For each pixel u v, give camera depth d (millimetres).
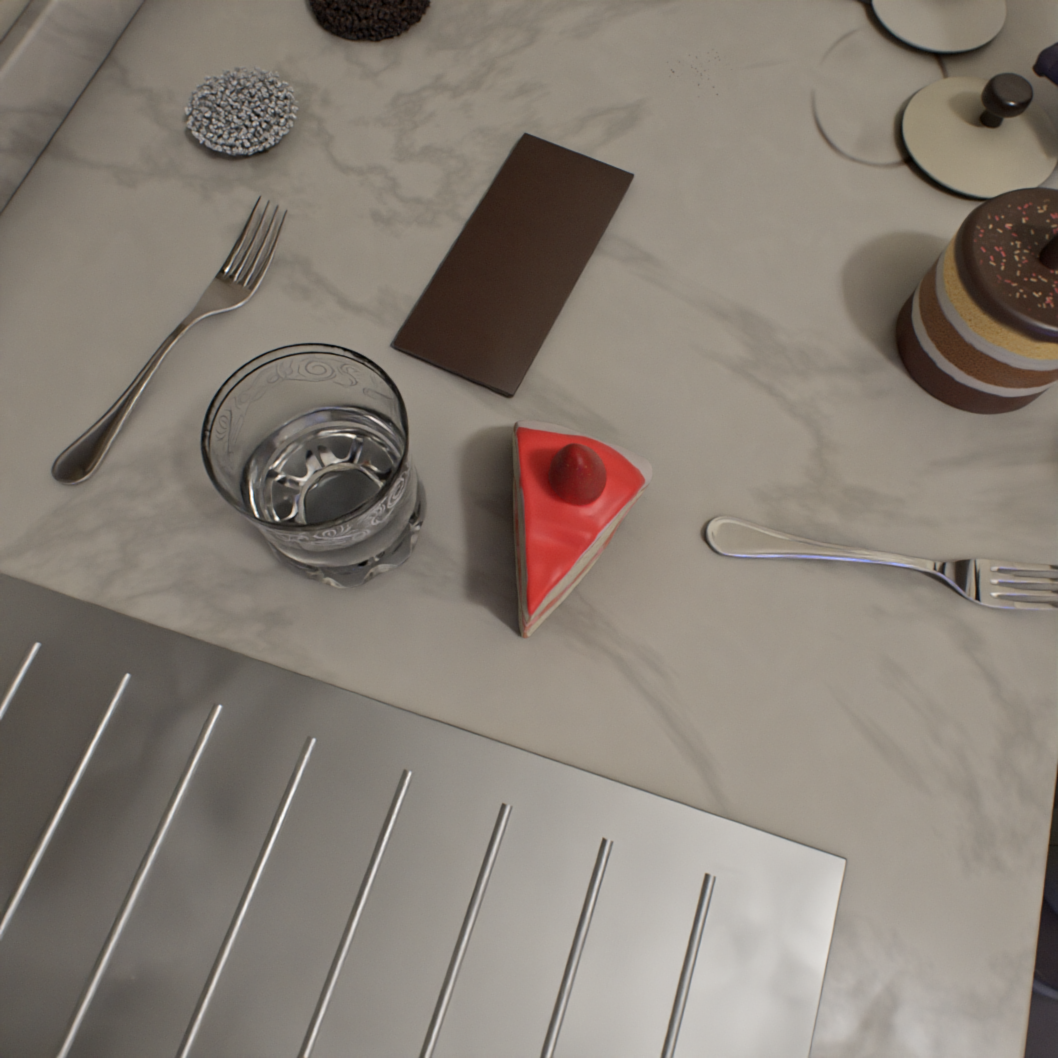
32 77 470
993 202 402
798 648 404
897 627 408
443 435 438
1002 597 415
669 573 416
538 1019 348
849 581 416
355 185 491
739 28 538
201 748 380
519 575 397
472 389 448
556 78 521
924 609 412
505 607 408
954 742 391
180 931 356
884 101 520
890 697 397
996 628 409
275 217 459
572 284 463
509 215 478
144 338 455
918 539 424
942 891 369
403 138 504
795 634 406
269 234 461
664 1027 348
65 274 467
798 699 396
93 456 428
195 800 374
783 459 437
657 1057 344
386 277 470
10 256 471
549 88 519
